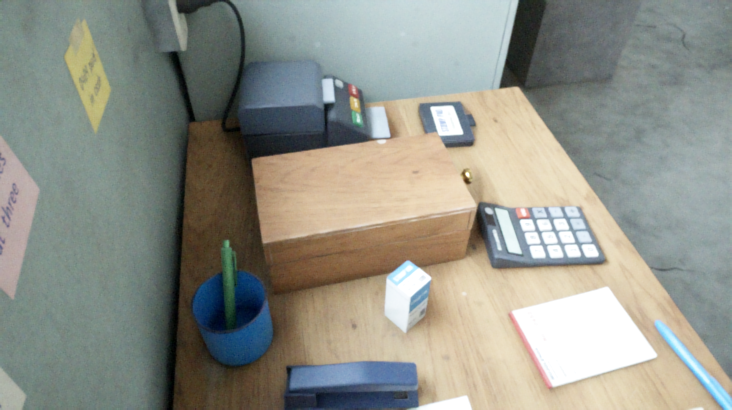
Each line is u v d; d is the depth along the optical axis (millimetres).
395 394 567
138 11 710
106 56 542
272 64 812
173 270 702
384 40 955
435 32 966
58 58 417
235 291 618
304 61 820
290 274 639
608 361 600
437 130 879
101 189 472
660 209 1832
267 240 588
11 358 293
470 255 713
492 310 652
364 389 537
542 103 2273
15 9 356
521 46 2321
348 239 618
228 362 586
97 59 510
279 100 745
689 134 2136
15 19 354
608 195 1877
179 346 610
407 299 579
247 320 631
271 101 743
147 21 757
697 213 1821
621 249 724
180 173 842
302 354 605
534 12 2169
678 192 1894
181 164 860
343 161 685
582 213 756
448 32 971
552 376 585
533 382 586
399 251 660
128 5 661
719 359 1432
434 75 1033
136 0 708
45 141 373
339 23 914
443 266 699
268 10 871
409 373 541
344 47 949
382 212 622
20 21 361
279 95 754
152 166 668
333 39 933
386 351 610
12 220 313
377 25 931
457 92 1075
